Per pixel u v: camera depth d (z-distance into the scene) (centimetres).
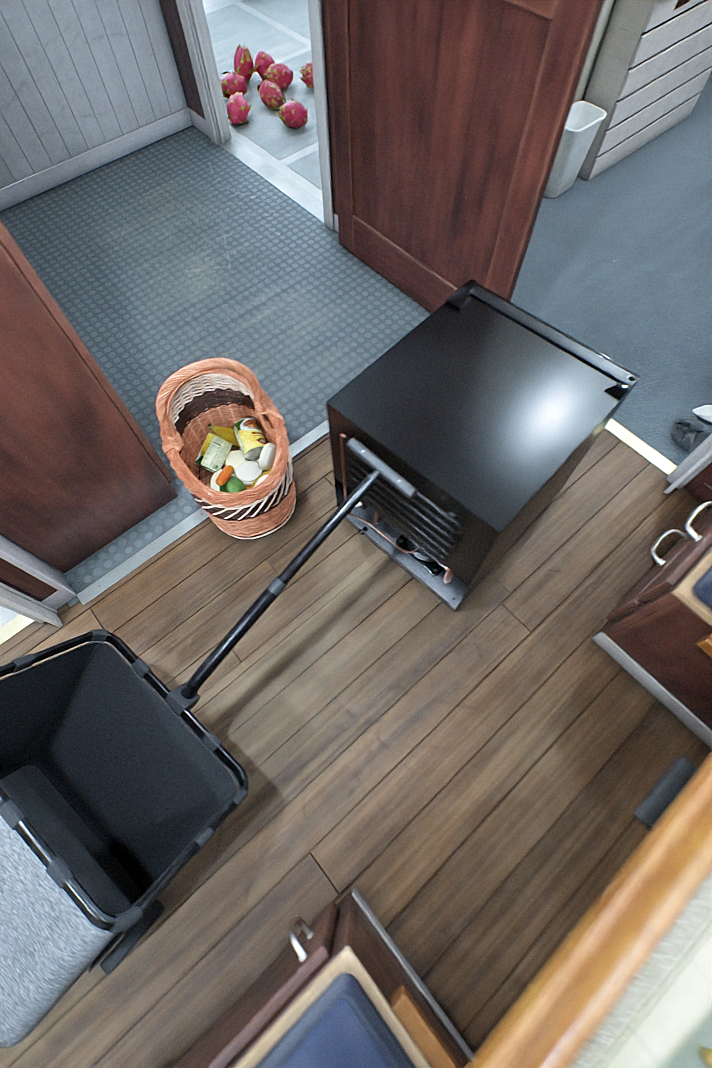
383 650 127.8
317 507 146.1
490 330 106.1
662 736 118.0
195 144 228.1
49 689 95.2
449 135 130.4
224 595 135.0
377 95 140.1
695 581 94.1
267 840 110.3
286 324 178.1
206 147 227.0
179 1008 98.4
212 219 204.5
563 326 175.3
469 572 106.1
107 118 212.1
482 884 106.2
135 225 203.7
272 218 204.1
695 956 42.7
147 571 138.4
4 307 82.6
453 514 92.7
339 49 139.5
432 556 111.6
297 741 118.9
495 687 123.4
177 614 132.9
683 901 41.8
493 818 111.4
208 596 134.9
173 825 99.0
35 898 68.4
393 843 109.7
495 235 138.3
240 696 123.6
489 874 106.9
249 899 105.8
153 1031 97.0
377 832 110.6
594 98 190.7
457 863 107.9
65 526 126.3
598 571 136.0
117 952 90.7
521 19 101.7
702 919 43.8
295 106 223.4
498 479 90.3
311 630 130.4
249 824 111.7
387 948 95.8
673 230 196.4
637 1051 40.2
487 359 102.6
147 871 104.0
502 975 99.7
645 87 190.8
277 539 141.8
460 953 101.3
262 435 143.0
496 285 147.8
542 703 121.6
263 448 139.8
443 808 112.4
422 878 106.8
